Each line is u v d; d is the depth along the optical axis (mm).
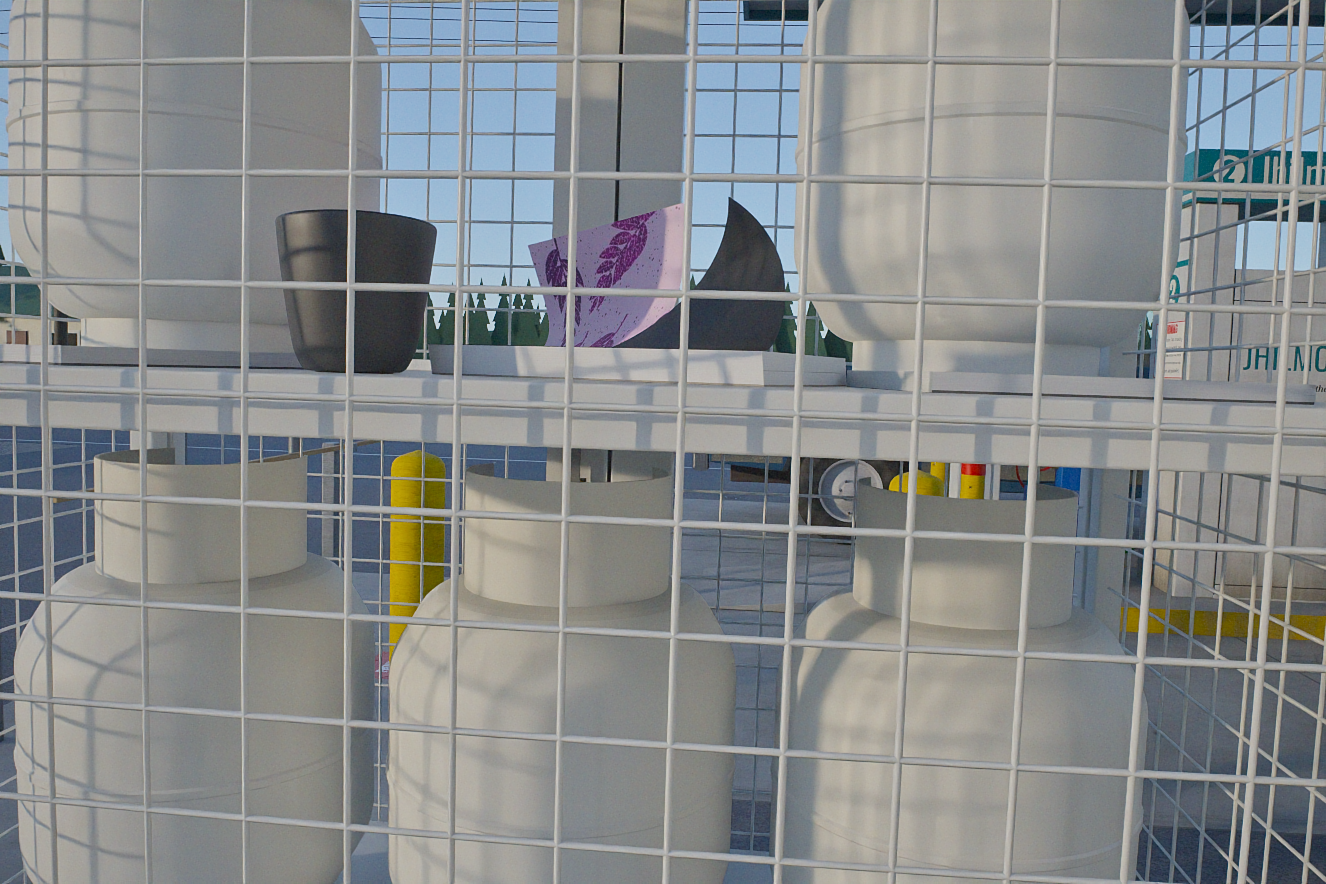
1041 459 429
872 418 419
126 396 468
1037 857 709
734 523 429
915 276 716
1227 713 3548
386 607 4743
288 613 450
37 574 5166
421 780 777
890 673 747
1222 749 3192
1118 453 426
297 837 836
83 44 735
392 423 456
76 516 7039
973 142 683
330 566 943
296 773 829
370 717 936
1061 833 712
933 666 735
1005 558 758
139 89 737
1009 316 710
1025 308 705
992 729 707
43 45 444
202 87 748
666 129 1087
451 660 444
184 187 749
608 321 932
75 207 745
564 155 1099
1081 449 428
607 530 798
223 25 751
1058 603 781
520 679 745
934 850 717
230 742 793
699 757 794
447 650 778
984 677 723
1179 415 423
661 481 838
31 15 753
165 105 739
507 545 800
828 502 6902
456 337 434
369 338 530
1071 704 720
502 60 425
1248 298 4823
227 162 760
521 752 737
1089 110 672
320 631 859
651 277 895
